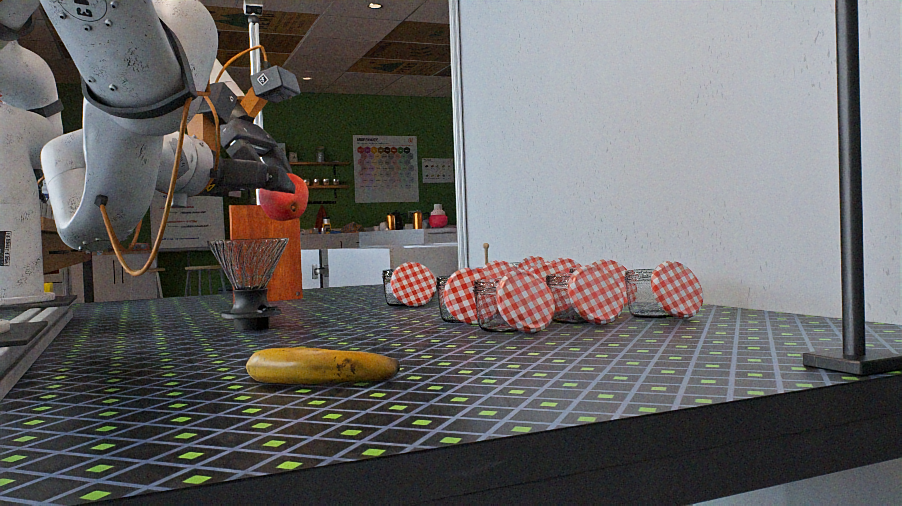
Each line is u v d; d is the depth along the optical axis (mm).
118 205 786
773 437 578
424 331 998
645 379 635
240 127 1068
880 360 625
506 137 1827
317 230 7927
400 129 8770
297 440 484
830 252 993
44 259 2203
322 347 887
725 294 1172
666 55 1274
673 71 1260
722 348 777
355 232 8082
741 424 552
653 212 1320
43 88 1246
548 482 499
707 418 539
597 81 1464
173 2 673
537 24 1673
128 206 795
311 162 8179
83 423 551
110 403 618
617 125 1412
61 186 824
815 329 887
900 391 619
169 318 1291
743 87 1116
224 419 548
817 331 871
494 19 1859
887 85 904
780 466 581
